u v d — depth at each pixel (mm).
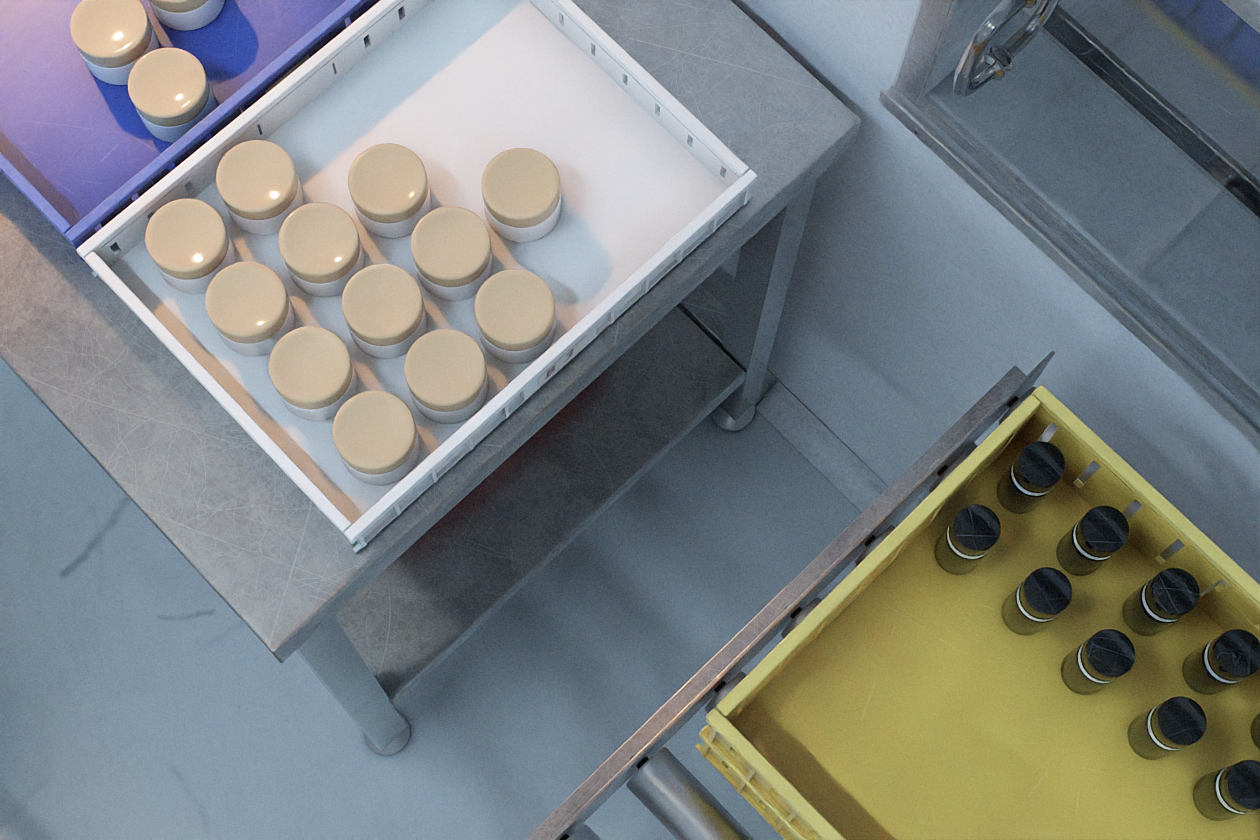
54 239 1435
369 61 1476
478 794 2059
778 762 1204
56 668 2090
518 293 1375
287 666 2096
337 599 1368
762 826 2055
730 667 1297
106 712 2077
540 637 2111
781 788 1123
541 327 1367
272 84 1442
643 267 1386
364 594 1898
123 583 2119
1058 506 1257
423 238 1386
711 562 2140
